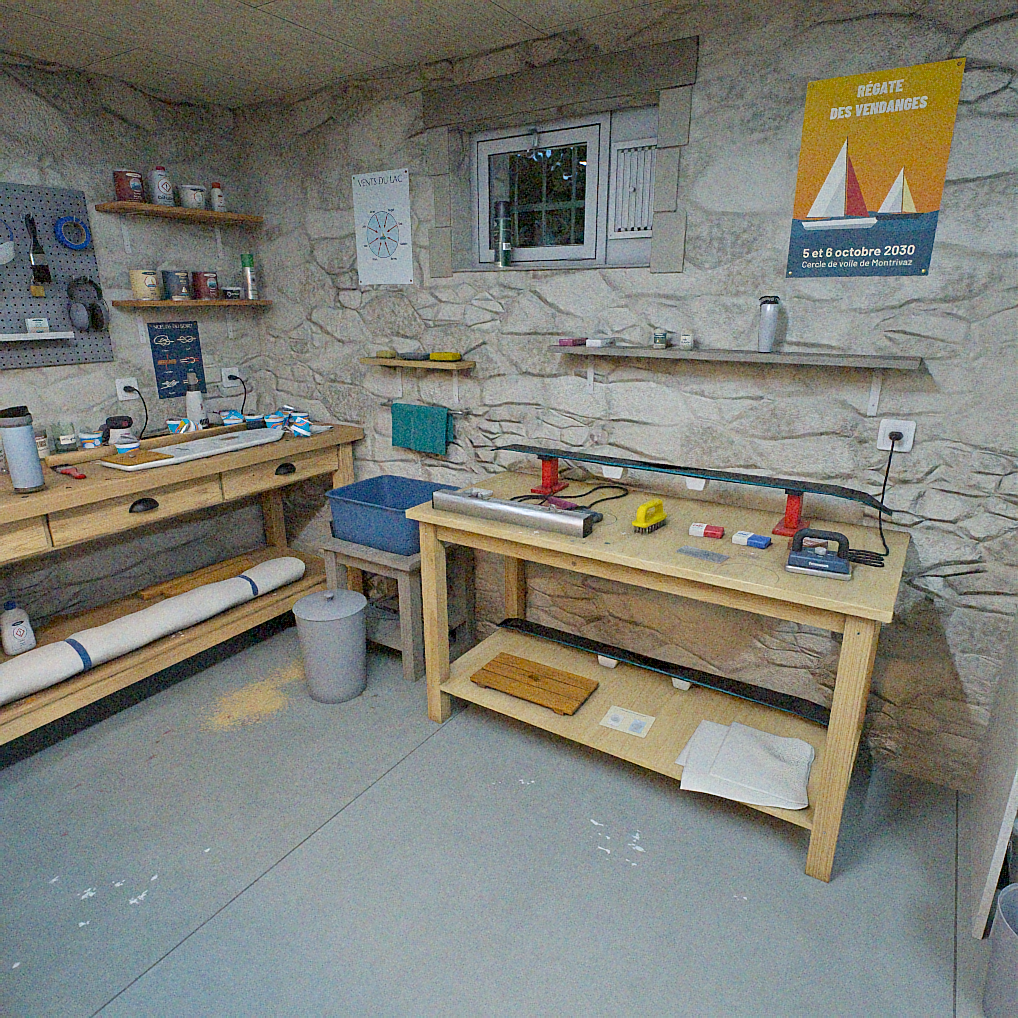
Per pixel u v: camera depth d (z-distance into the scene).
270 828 1.942
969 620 1.945
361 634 2.525
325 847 1.874
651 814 1.990
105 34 2.147
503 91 2.274
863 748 2.208
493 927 1.635
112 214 2.642
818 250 1.906
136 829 1.940
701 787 1.870
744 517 2.105
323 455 2.937
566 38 2.133
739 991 1.483
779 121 1.879
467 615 2.916
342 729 2.386
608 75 2.078
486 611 2.948
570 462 2.525
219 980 1.510
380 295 2.810
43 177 2.429
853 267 1.871
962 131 1.675
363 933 1.621
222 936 1.614
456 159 2.497
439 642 2.317
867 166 1.795
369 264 2.794
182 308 2.940
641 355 2.122
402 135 2.551
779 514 2.132
